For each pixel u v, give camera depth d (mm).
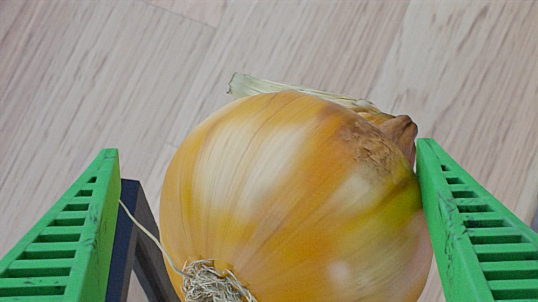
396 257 321
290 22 726
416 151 338
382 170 322
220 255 321
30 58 724
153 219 510
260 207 315
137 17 729
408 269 325
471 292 257
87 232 287
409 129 372
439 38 721
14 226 695
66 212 298
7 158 706
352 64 717
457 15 724
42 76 720
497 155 699
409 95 711
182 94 715
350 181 316
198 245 325
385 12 726
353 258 315
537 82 711
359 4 728
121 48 724
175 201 333
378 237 317
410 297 333
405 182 326
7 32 729
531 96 709
